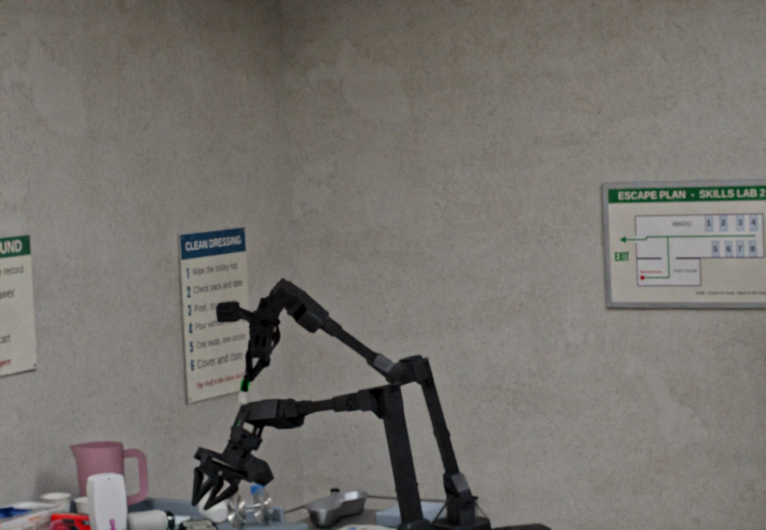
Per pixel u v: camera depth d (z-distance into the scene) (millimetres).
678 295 4759
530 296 4963
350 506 5049
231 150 5028
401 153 5107
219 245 4965
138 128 4672
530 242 4951
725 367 4728
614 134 4819
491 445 5049
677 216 4744
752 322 4686
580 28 4839
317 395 5287
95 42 4522
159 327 4744
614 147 4822
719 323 4727
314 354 5282
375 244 5165
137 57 4668
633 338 4837
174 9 4805
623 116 4804
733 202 4673
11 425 4248
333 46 5179
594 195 4858
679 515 4814
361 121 5156
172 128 4796
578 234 4886
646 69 4765
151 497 4707
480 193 5007
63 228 4416
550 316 4941
